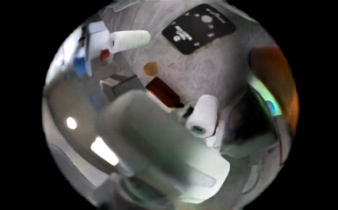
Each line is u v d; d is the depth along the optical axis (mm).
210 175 67
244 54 58
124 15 56
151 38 109
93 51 888
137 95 86
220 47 74
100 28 378
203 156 79
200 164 72
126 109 74
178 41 81
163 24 77
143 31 89
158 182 1007
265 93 66
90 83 1224
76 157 571
